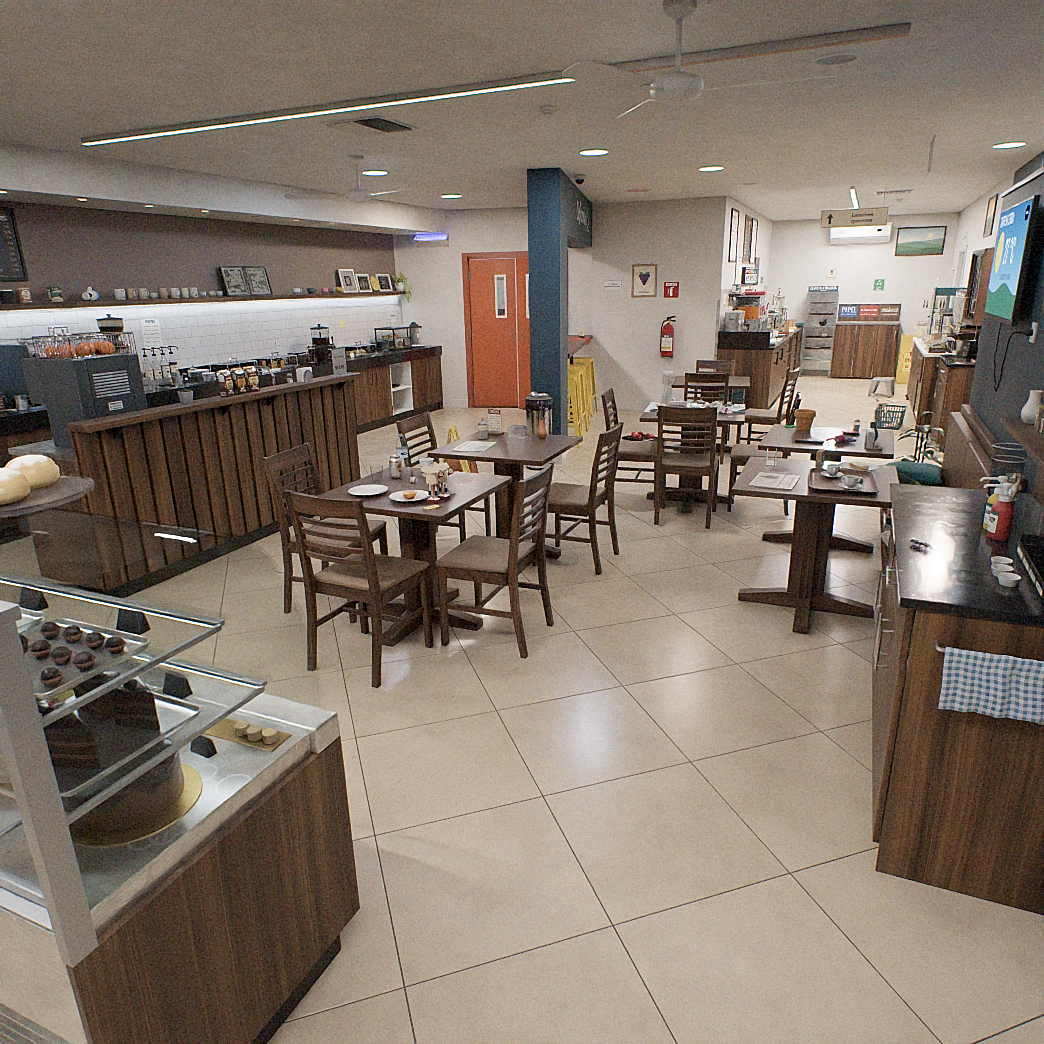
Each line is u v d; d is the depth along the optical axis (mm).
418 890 2271
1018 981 1940
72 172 5529
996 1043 1785
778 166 6937
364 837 2495
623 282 10116
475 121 4748
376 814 2601
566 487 4938
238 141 5234
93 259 6482
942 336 9662
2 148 5074
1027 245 3346
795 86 4042
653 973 1983
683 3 2727
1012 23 3095
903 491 3022
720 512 5885
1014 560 2273
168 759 1577
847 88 4109
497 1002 1912
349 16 2856
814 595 4097
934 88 4149
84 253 6402
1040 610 1934
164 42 3112
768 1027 1834
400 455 4153
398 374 10206
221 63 3418
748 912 2168
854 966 1991
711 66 3629
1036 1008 1868
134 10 2750
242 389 5039
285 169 6514
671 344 9957
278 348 8639
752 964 2003
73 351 4162
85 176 5623
